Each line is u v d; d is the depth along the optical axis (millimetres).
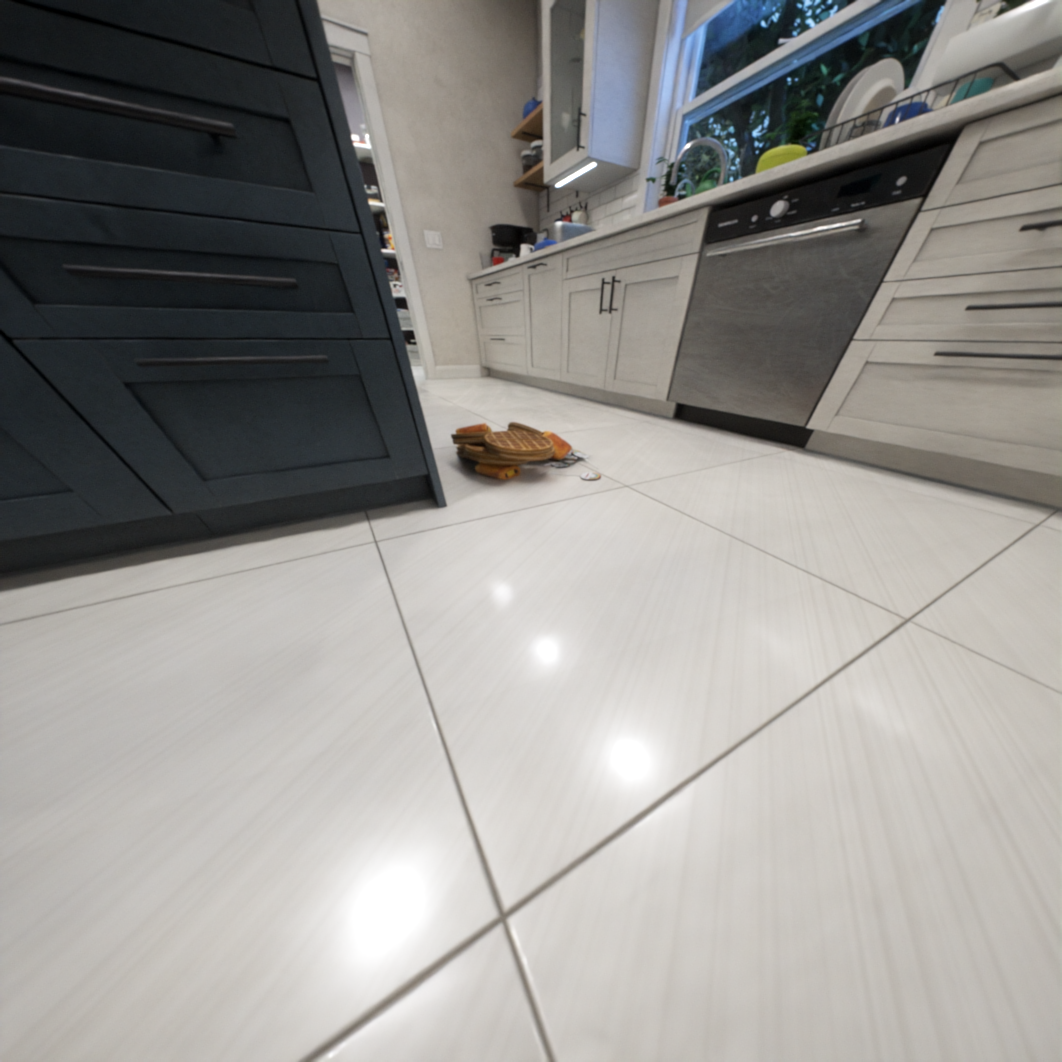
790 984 214
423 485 808
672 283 1338
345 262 481
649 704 376
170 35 332
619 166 1867
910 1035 199
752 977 216
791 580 569
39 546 558
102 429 469
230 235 420
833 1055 193
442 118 2160
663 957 223
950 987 214
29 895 246
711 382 1347
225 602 515
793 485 930
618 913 240
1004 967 220
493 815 288
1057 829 283
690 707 373
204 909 241
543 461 1095
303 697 381
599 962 221
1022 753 334
